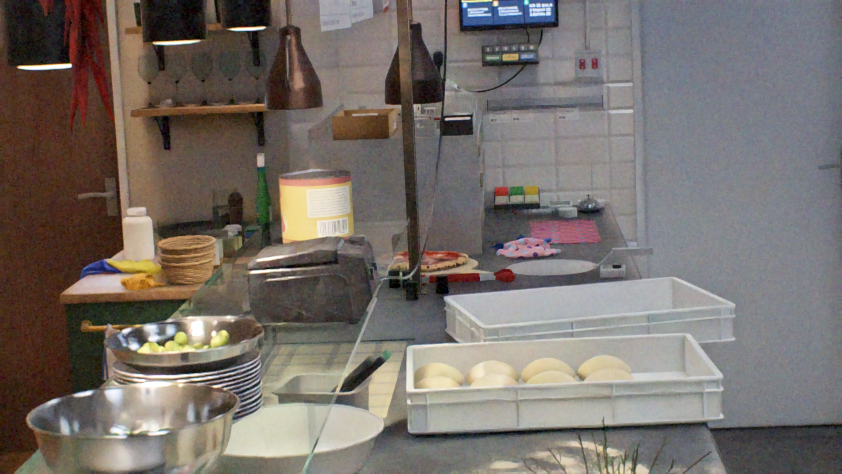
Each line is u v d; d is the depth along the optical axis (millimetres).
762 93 6282
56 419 1910
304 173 3667
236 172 6321
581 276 4769
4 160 6471
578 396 3143
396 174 5207
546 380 3336
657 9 6255
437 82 4912
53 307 6548
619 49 6178
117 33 6267
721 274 6392
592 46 6181
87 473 1774
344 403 3120
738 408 6467
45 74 6412
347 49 6230
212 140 6307
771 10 6234
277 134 6291
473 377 3451
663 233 6380
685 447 3009
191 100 6289
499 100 6212
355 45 6226
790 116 6289
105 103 1569
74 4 1522
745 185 6337
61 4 1814
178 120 6303
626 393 3147
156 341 2225
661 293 4177
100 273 5302
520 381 3509
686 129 6317
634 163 6238
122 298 4977
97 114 6425
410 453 3052
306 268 2725
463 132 5196
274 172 6313
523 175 6266
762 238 6363
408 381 3215
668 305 4186
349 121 5216
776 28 6243
